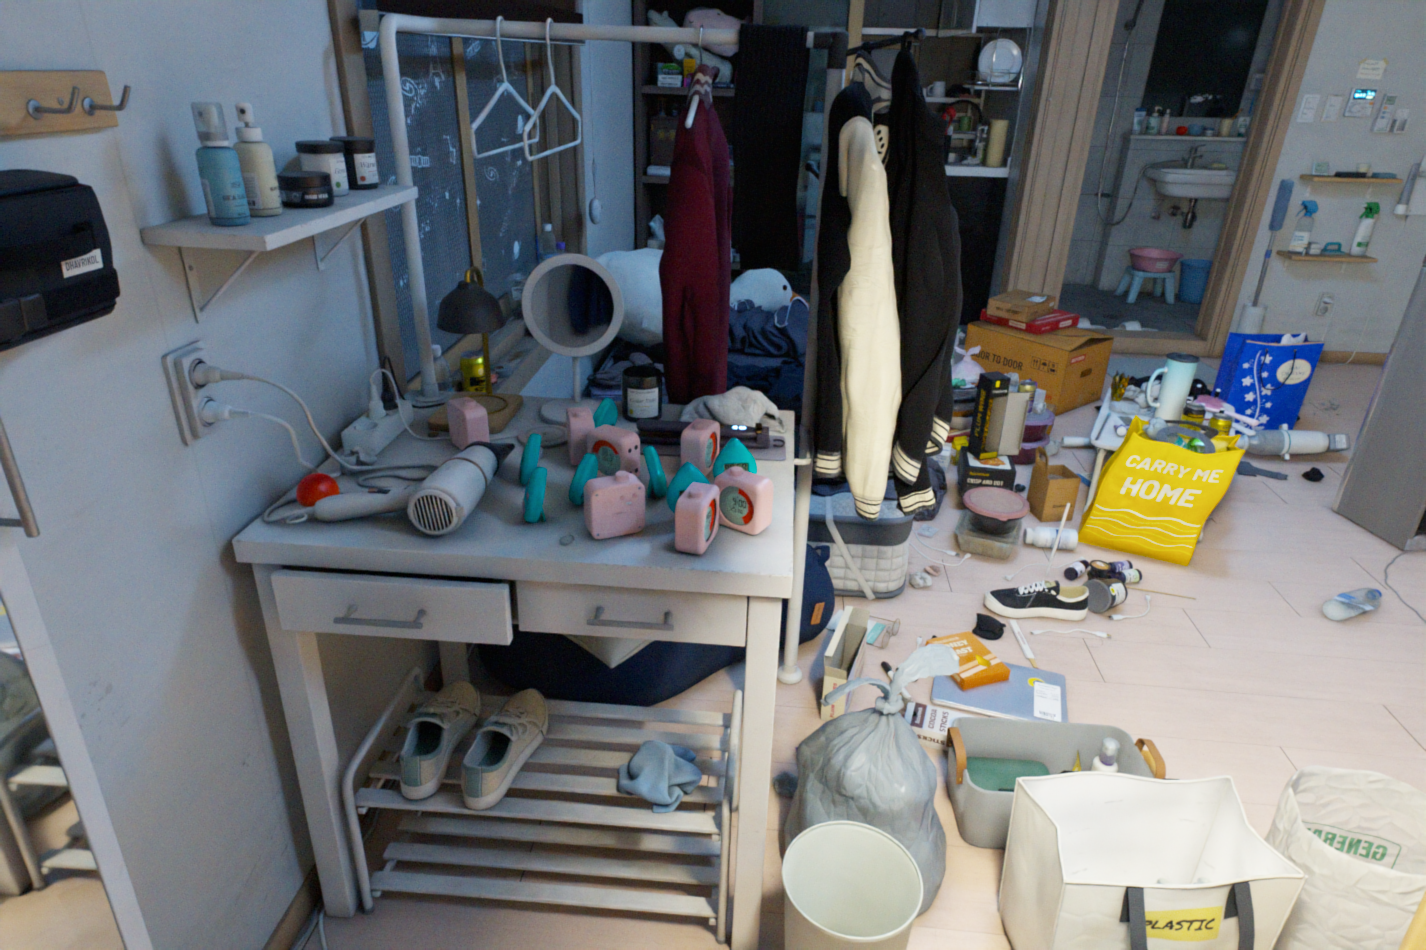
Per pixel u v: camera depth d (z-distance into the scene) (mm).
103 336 1015
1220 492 2593
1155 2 5511
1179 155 5726
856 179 1498
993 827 1693
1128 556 2772
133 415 1067
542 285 1581
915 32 1523
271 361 1342
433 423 1579
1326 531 2968
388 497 1261
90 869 881
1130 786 1504
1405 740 2052
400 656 1881
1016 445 3012
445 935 1522
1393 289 4538
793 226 1743
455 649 1980
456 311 1536
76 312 872
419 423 1615
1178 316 5522
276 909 1461
